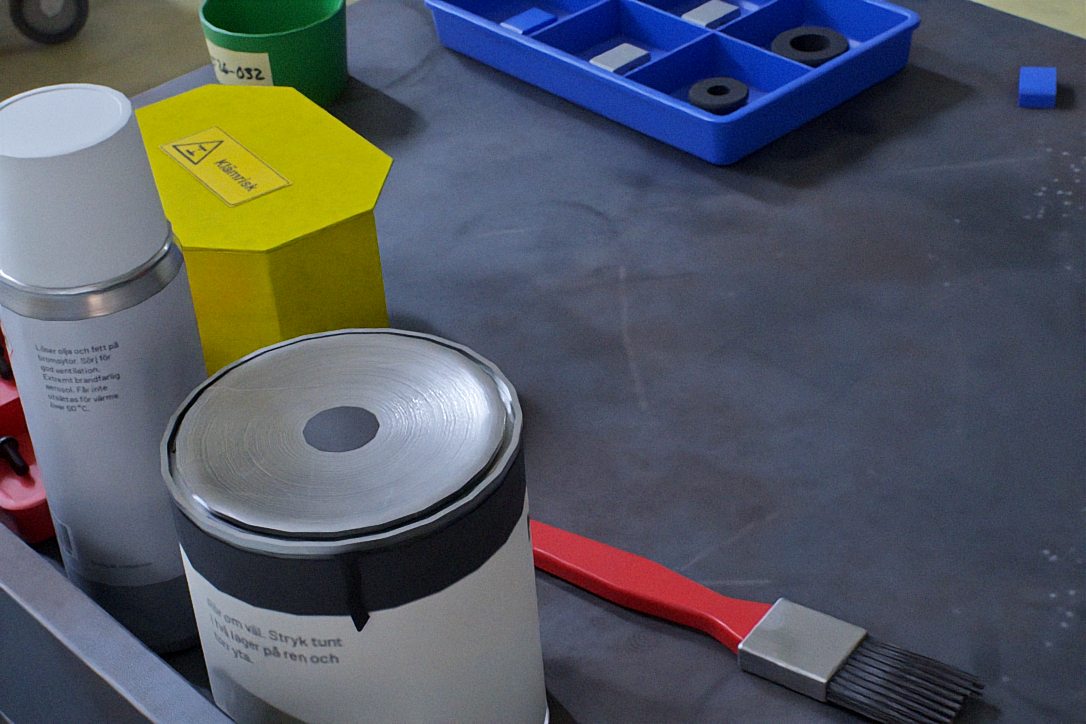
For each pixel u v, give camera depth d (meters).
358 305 0.865
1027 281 0.904
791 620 0.718
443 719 0.632
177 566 0.721
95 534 0.709
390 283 0.939
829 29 1.084
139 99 1.111
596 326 0.898
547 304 0.916
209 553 0.604
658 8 1.142
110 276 0.655
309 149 0.891
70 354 0.664
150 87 3.138
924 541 0.765
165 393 0.685
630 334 0.891
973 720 0.688
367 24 1.168
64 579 0.657
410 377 0.648
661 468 0.812
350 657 0.608
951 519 0.774
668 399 0.850
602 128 1.047
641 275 0.930
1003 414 0.826
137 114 0.930
